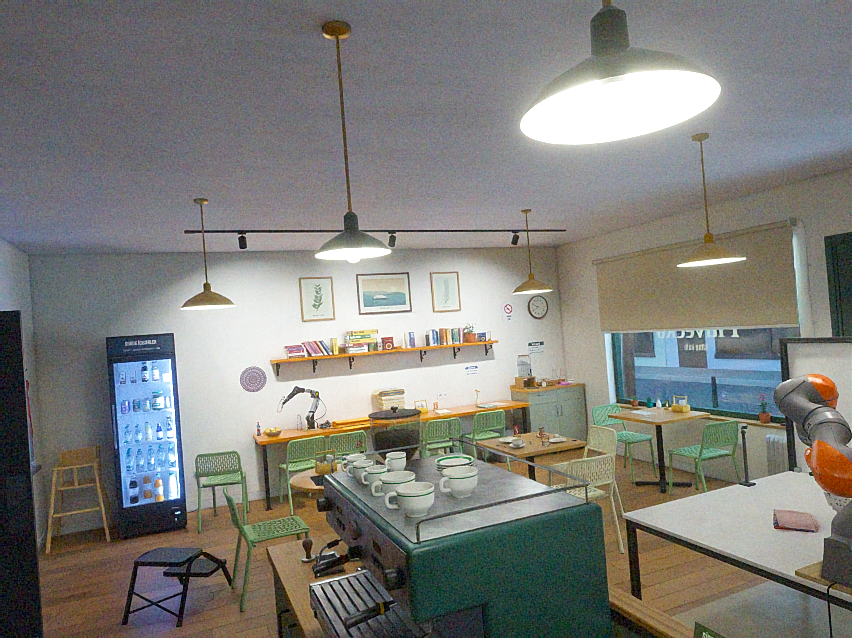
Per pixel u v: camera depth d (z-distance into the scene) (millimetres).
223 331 6597
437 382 7617
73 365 6007
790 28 2255
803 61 2576
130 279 6245
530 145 3502
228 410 6586
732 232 5682
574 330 8168
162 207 4343
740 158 4192
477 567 1179
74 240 5333
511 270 8127
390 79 2439
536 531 1237
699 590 3729
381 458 2579
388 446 2020
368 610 1291
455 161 3720
